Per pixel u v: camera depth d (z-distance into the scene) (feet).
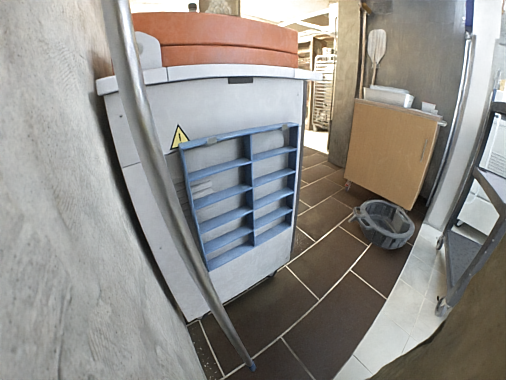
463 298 0.309
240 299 3.009
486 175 1.979
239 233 2.023
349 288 3.037
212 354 2.205
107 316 0.525
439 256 3.244
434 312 2.240
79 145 0.685
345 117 6.784
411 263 3.262
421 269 3.075
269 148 1.971
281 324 2.606
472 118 2.636
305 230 4.498
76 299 0.386
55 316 0.255
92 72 0.994
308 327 2.526
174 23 1.056
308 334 2.430
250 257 2.476
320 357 2.115
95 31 1.062
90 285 0.502
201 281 0.813
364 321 2.462
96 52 1.123
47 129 0.399
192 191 1.603
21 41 0.220
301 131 2.175
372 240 3.915
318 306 2.817
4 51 0.167
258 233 2.383
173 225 0.629
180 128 1.348
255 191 2.079
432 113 3.349
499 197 1.339
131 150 1.177
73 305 0.361
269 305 2.902
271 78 1.655
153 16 0.951
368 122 4.611
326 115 13.336
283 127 1.735
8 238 0.181
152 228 1.492
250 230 2.063
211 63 1.352
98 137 1.020
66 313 0.315
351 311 2.653
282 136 2.018
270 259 2.798
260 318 2.707
